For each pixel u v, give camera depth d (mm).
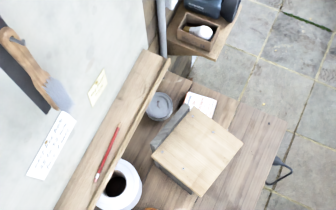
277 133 1315
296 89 2311
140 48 1152
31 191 848
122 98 1125
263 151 1296
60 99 669
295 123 2244
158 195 1255
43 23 619
